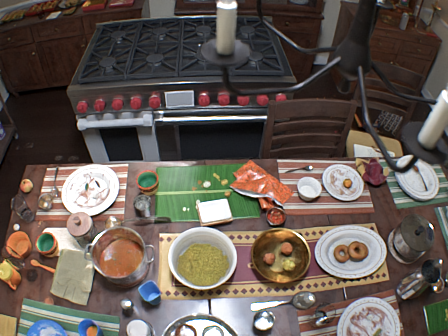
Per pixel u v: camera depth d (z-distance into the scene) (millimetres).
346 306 1083
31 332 941
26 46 2440
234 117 1808
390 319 1018
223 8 366
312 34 2638
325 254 1201
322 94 3034
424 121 2895
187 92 1697
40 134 2616
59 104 2864
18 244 1179
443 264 1168
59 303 1048
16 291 1050
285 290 1131
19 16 2385
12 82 2727
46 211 1294
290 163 1504
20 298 1035
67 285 1084
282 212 1309
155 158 2100
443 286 1066
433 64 2931
